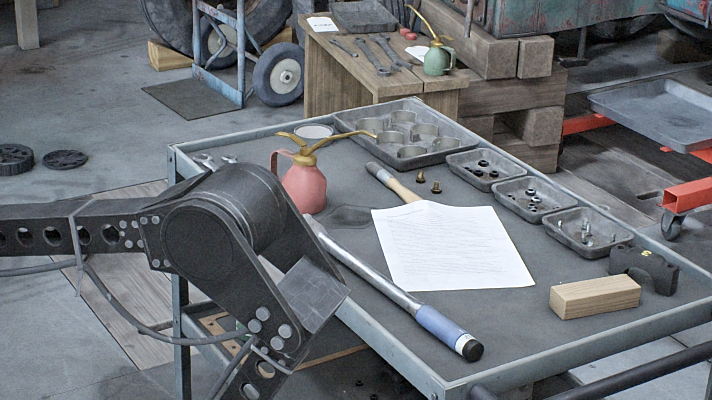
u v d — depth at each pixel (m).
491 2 4.016
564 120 4.430
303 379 2.318
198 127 4.573
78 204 0.975
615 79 5.171
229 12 5.031
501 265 2.003
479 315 1.865
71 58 5.181
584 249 2.016
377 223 2.121
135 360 3.201
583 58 5.294
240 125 4.603
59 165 4.210
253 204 0.892
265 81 4.668
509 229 2.119
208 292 0.895
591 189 4.210
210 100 4.798
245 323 0.894
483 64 4.031
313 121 2.484
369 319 1.813
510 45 4.011
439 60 3.777
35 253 0.981
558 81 4.157
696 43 5.623
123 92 4.859
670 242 3.882
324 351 2.405
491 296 1.916
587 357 1.794
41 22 5.584
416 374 1.723
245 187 0.899
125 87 4.907
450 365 1.742
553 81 4.149
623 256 1.961
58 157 4.277
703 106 4.390
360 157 2.366
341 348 2.416
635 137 4.627
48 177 4.152
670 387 3.170
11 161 4.172
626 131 4.676
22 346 3.240
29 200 3.996
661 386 3.172
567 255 2.043
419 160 2.312
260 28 5.208
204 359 3.214
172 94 4.841
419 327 1.829
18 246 0.985
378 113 2.532
